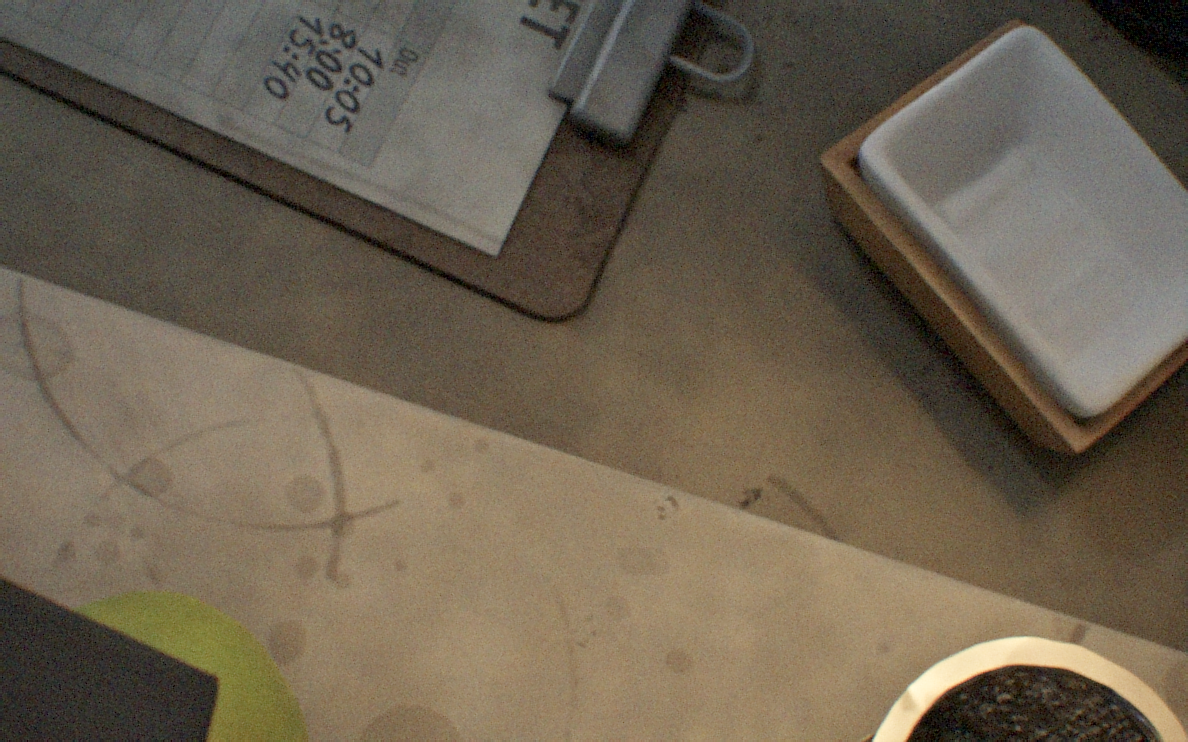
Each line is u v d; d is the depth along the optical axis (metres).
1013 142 0.701
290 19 0.682
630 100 0.686
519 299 0.664
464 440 0.487
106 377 0.474
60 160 0.652
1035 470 0.685
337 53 0.681
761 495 0.661
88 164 0.654
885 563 0.498
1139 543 0.683
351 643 0.464
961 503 0.675
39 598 0.067
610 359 0.667
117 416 0.471
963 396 0.689
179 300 0.644
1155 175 0.678
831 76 0.723
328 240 0.662
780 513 0.660
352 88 0.677
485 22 0.696
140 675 0.065
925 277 0.659
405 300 0.660
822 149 0.711
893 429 0.679
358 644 0.464
